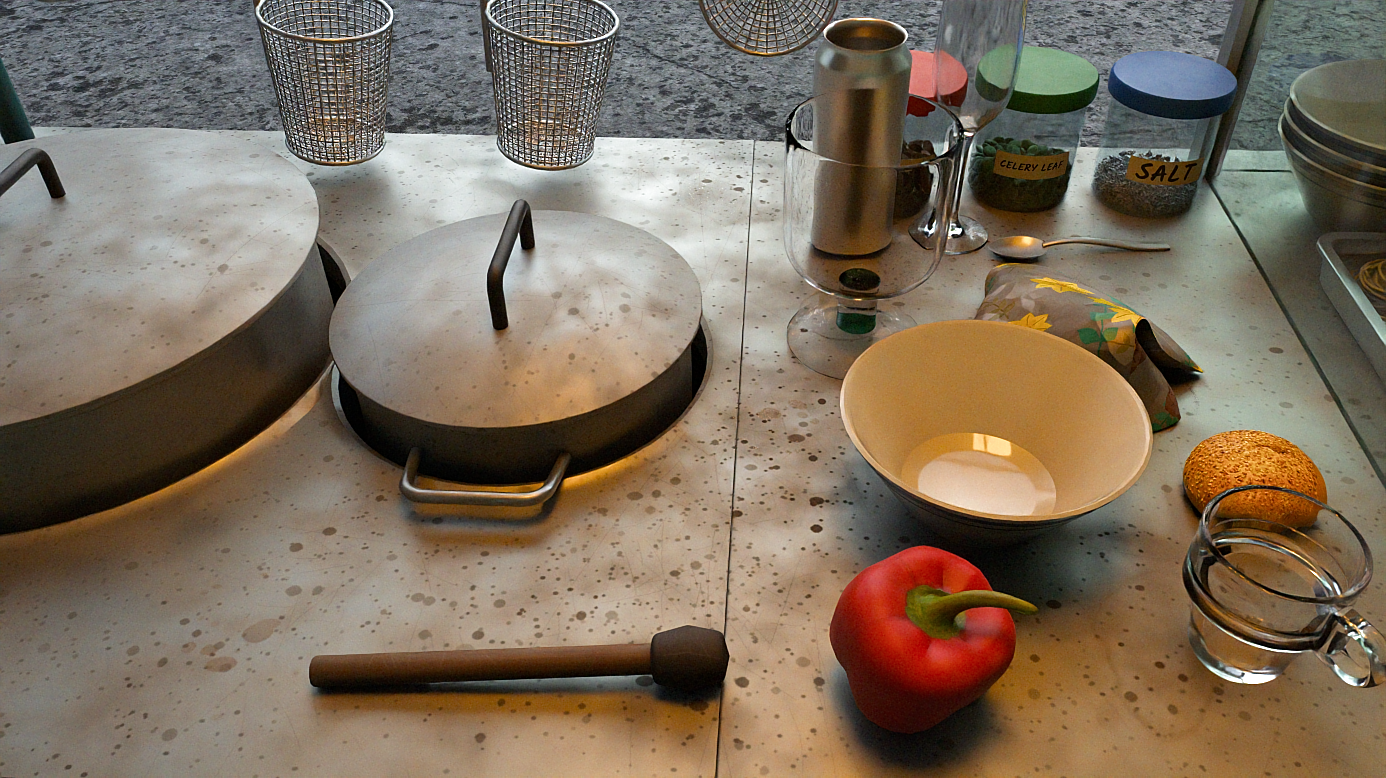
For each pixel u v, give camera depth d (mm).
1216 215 880
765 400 711
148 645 567
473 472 663
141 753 519
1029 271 759
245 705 539
